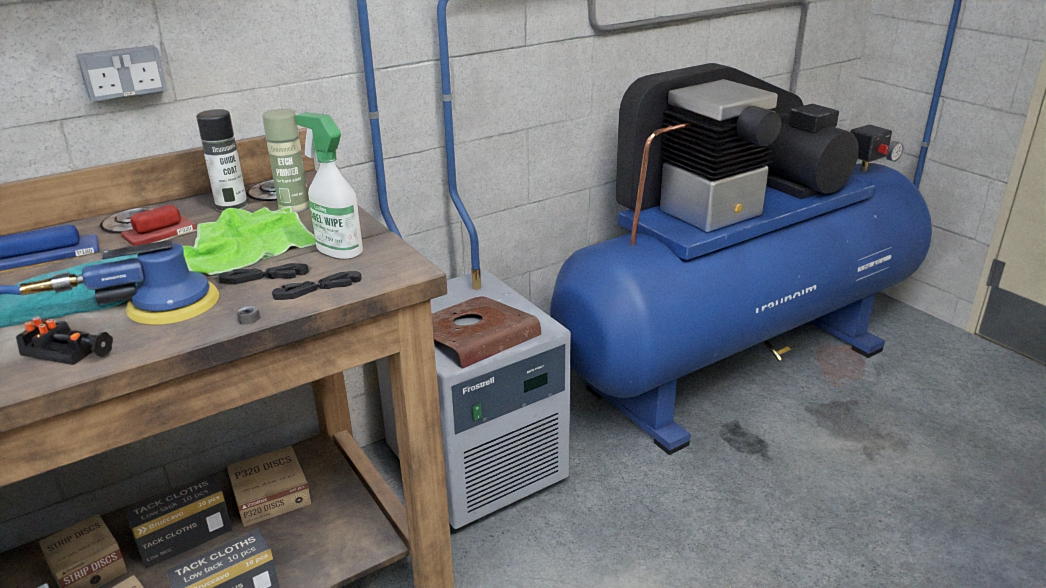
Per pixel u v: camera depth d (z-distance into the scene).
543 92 2.252
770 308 2.289
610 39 2.306
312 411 2.252
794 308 2.358
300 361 1.373
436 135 2.120
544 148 2.330
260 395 1.357
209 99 1.776
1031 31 2.453
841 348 2.819
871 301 2.759
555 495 2.202
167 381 1.256
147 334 1.280
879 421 2.459
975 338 2.860
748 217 2.262
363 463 2.087
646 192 2.321
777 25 2.653
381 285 1.412
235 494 1.872
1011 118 2.572
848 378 2.660
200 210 1.726
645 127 2.219
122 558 1.738
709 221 2.180
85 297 1.380
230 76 1.780
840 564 1.973
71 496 1.965
